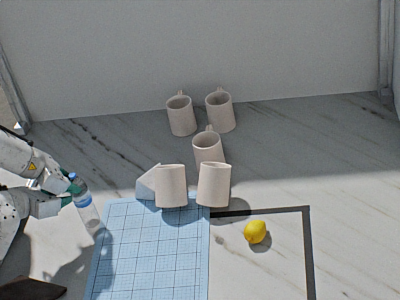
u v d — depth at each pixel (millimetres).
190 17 1642
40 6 1658
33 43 1743
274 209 1422
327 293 1197
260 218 1407
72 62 1777
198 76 1771
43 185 1274
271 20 1625
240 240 1362
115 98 1853
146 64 1759
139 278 1318
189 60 1737
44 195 1305
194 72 1763
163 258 1354
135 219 1477
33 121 1946
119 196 1564
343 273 1231
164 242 1395
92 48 1738
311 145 1593
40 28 1706
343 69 1707
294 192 1458
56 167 1351
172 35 1686
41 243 1469
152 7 1632
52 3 1648
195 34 1677
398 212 1339
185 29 1669
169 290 1275
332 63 1697
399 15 1465
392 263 1226
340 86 1747
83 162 1714
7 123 3431
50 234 1490
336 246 1294
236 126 1723
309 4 1582
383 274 1208
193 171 1593
